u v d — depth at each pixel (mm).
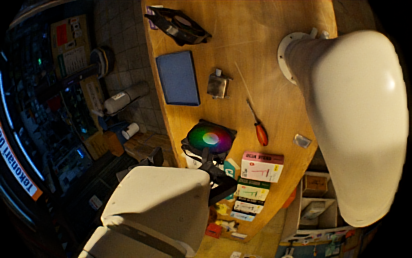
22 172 680
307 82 73
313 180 1144
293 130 327
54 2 65
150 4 303
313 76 58
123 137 2423
